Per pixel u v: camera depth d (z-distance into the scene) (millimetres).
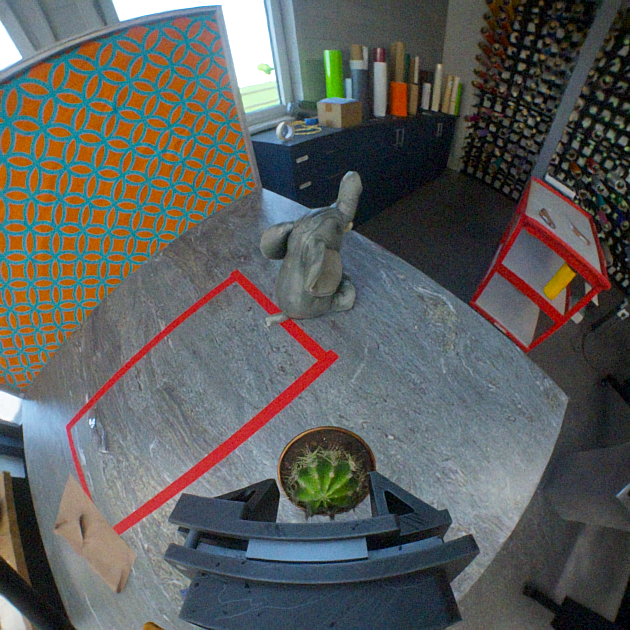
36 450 357
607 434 730
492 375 419
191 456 393
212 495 350
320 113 1087
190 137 558
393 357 473
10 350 387
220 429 423
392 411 416
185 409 447
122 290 669
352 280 586
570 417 915
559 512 599
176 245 750
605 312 1258
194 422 432
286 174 1155
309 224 392
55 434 396
